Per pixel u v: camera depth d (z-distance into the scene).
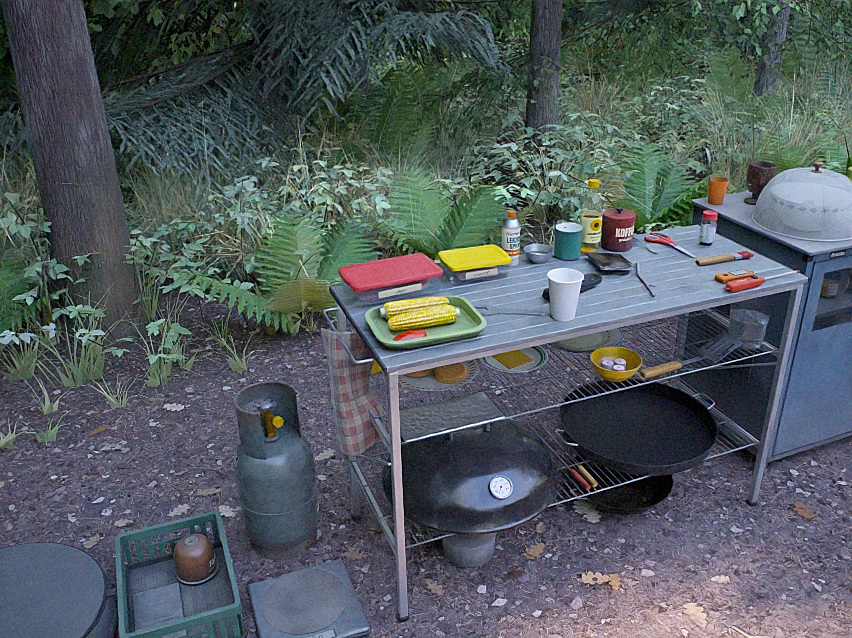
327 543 2.343
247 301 3.617
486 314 1.927
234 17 6.345
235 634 1.984
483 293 2.051
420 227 4.231
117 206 3.421
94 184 3.284
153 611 2.083
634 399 2.596
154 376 3.191
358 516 2.429
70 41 3.049
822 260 2.267
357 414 1.952
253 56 5.886
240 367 3.277
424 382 2.093
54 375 3.285
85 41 3.140
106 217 3.362
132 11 5.814
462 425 1.910
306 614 2.053
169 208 4.417
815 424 2.575
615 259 2.175
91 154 3.239
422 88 5.850
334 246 3.765
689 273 2.146
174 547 2.264
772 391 2.274
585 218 2.252
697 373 2.830
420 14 4.441
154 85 5.258
